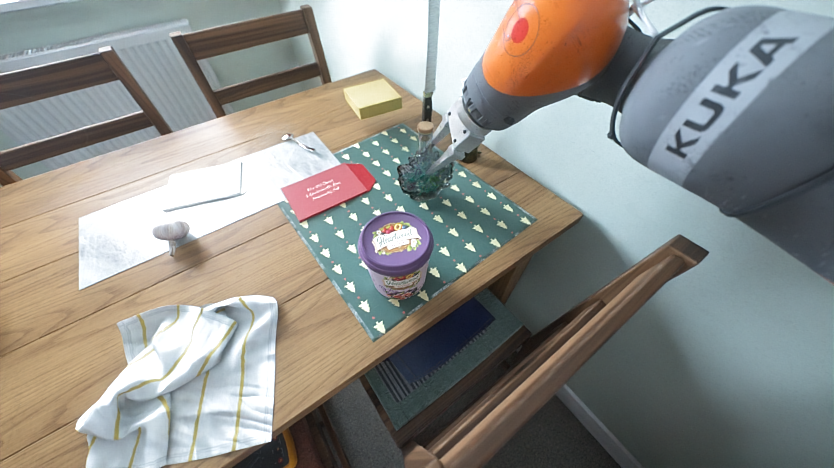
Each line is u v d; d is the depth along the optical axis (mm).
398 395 661
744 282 457
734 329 499
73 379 437
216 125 845
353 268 544
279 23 930
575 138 574
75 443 389
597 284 698
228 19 1533
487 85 389
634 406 787
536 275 871
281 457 570
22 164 791
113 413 378
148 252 574
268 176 703
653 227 531
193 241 590
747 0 331
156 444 374
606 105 501
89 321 492
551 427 1019
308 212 623
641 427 803
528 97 372
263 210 638
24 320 496
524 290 958
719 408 589
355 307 497
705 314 527
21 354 461
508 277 771
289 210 636
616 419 876
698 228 474
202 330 456
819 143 193
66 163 1460
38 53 1199
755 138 208
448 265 544
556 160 632
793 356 449
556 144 614
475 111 426
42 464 376
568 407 1047
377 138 790
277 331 475
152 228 555
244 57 1675
